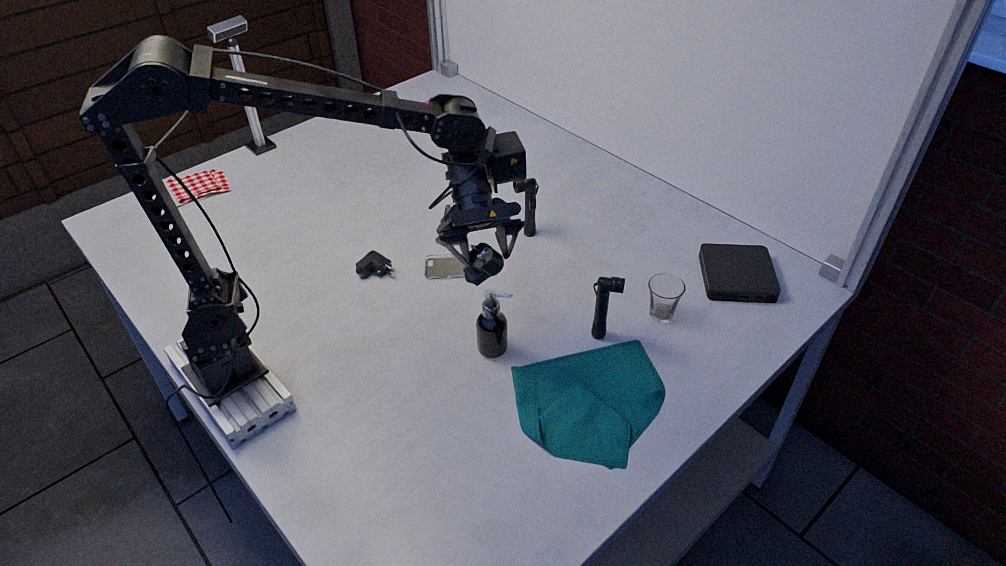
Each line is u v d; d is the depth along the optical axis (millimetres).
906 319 1642
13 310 2475
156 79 815
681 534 1590
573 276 1436
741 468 1715
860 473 1951
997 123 1306
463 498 1065
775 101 1362
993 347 1511
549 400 1200
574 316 1350
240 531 1844
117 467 1993
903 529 1826
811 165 1368
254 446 1138
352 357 1279
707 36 1408
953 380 1621
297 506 1058
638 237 1527
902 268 1590
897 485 1895
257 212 1611
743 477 1697
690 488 1676
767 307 1362
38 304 2496
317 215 1600
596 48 1648
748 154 1467
